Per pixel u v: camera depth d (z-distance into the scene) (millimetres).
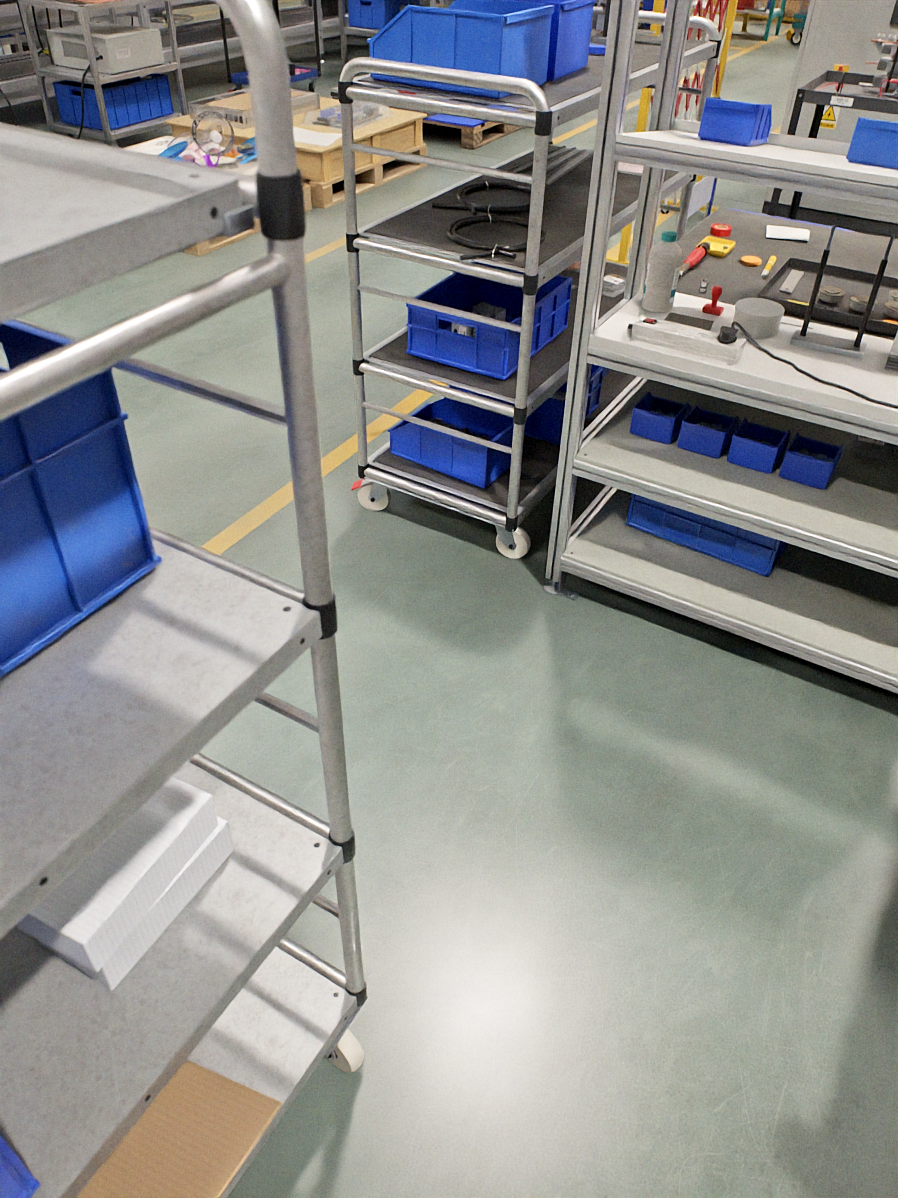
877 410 1732
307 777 1948
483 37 1816
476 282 2614
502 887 1751
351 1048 1429
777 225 2563
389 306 3953
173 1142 979
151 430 3082
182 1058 961
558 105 1847
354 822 1861
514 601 2417
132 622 868
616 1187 1361
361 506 2751
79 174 640
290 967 1432
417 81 1942
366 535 2636
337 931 1673
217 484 2830
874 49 4311
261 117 608
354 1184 1357
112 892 954
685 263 2251
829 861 1810
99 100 5368
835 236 2499
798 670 2233
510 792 1927
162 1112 1022
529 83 1774
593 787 1942
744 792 1939
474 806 1897
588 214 1818
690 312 2065
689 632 2335
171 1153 967
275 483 2841
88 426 793
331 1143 1400
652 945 1664
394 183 5399
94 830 700
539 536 2649
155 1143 988
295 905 1078
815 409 1794
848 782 1966
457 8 2019
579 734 2058
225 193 634
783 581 2282
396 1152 1392
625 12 1584
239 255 4406
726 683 2193
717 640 2313
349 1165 1377
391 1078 1475
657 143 1681
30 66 6667
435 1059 1500
